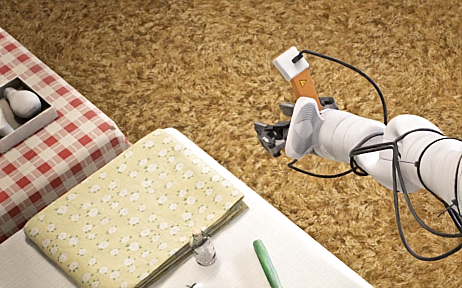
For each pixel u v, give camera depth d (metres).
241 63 2.928
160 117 2.803
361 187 2.613
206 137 2.749
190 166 1.704
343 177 2.635
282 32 3.001
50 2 3.141
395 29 2.985
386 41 2.953
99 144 1.807
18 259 1.643
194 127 2.784
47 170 1.763
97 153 1.817
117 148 1.852
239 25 3.027
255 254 1.626
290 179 2.641
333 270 1.599
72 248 1.607
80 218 1.651
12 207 1.733
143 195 1.680
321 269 1.602
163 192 1.682
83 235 1.627
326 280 1.588
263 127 1.381
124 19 3.073
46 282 1.611
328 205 2.583
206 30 3.020
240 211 1.677
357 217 2.561
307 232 2.527
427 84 2.836
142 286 1.579
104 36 3.026
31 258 1.643
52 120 1.834
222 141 2.737
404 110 2.779
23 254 1.649
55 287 1.604
